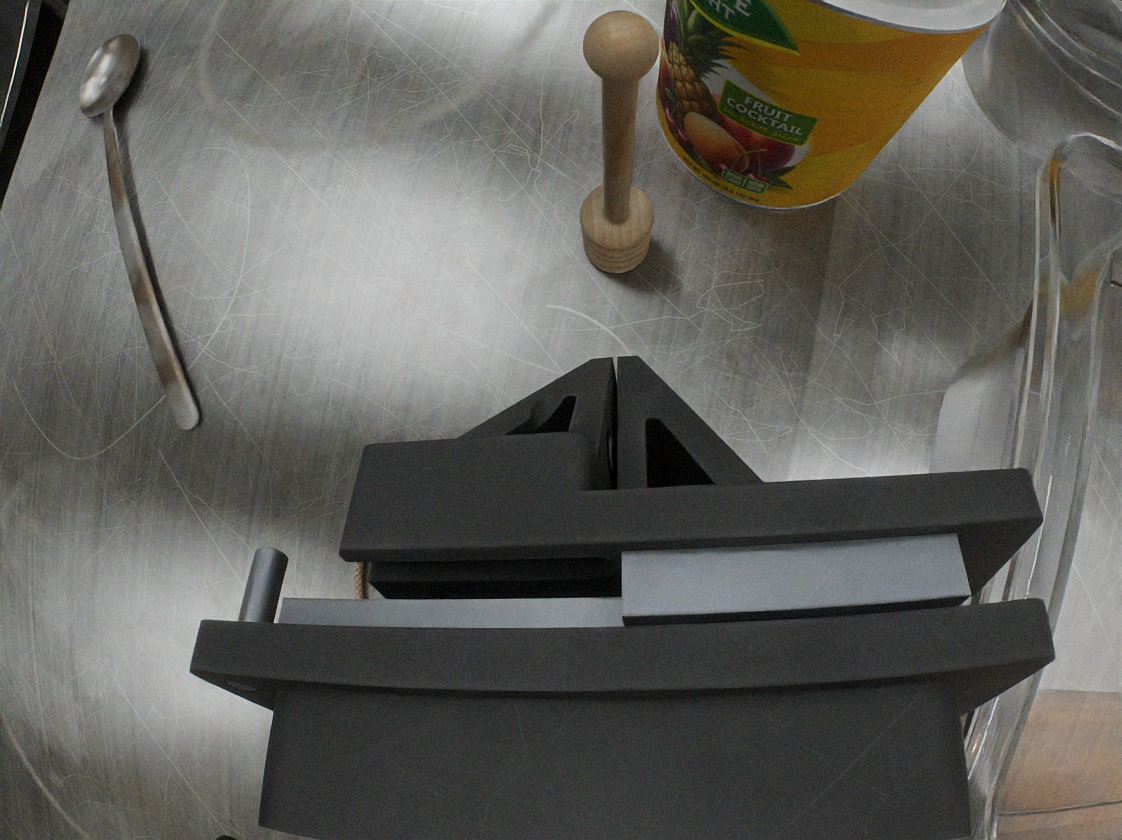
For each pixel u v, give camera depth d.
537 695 0.067
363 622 0.080
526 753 0.065
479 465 0.081
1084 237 0.188
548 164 0.196
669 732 0.064
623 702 0.067
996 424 0.192
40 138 0.206
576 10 0.195
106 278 0.204
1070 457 0.190
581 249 0.196
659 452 0.123
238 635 0.072
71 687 0.208
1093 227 0.188
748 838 0.057
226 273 0.201
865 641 0.063
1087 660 0.191
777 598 0.069
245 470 0.202
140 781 0.207
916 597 0.067
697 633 0.066
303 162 0.200
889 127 0.142
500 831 0.061
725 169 0.177
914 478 0.072
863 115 0.131
